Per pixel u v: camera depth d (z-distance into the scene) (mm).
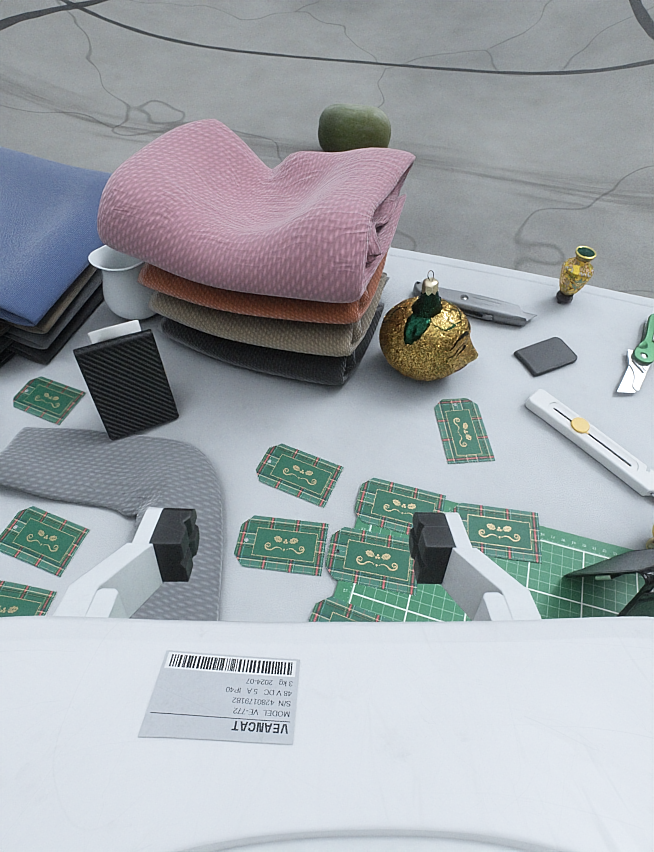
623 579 399
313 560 416
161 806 72
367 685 90
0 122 2549
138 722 81
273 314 462
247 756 77
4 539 429
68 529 434
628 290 1736
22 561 417
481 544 419
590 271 559
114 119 2670
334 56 3235
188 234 411
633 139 2414
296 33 3488
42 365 558
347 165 462
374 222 426
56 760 77
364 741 81
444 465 471
